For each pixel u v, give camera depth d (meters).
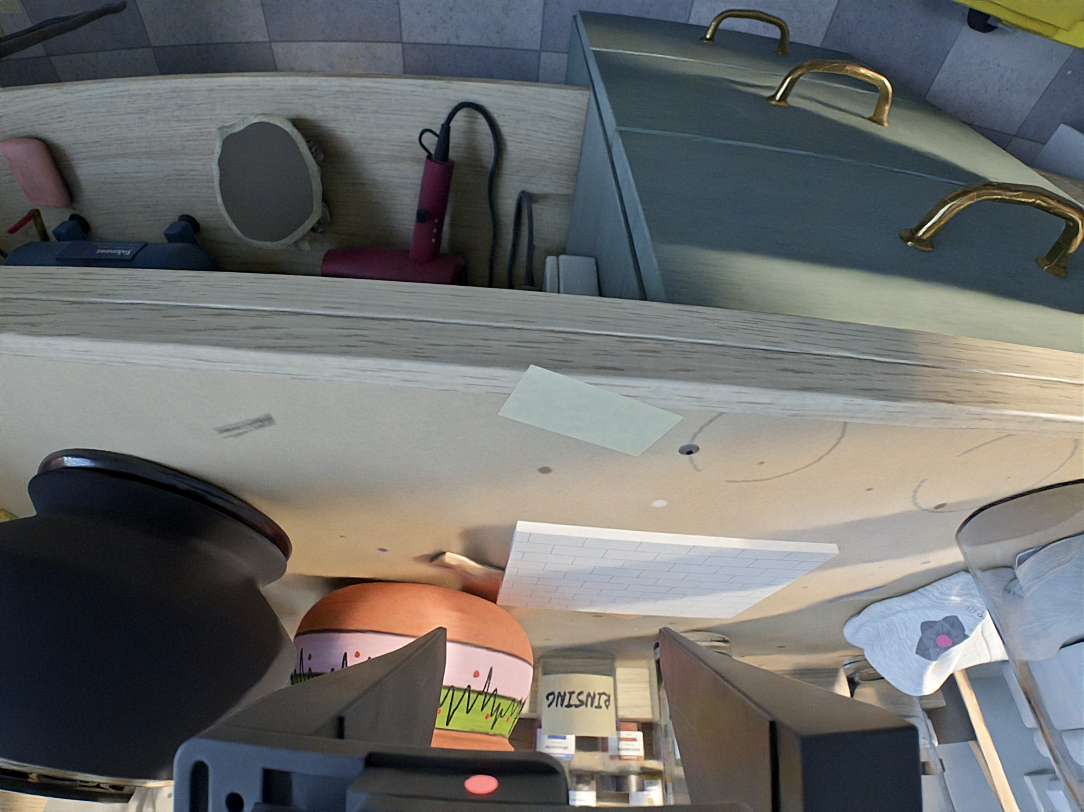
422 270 0.556
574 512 0.185
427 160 0.480
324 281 0.145
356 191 0.545
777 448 0.145
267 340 0.127
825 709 0.072
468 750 0.064
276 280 0.145
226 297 0.138
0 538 0.131
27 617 0.120
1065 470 0.149
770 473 0.157
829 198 0.270
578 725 0.342
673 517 0.185
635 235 0.244
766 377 0.129
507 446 0.151
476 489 0.175
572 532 0.193
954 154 0.371
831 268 0.216
